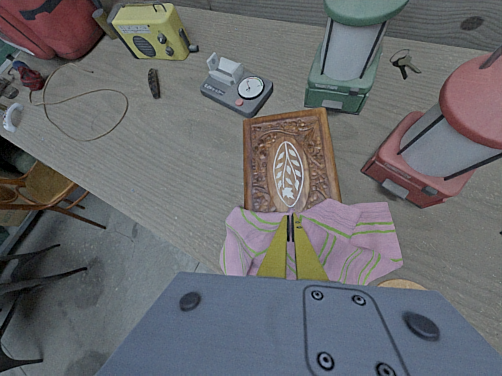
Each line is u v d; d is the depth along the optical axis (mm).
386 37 396
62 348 1144
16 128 538
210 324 52
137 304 1135
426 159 226
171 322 53
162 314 56
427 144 215
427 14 347
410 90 353
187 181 387
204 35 504
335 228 221
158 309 58
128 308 1138
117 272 1217
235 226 249
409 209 297
